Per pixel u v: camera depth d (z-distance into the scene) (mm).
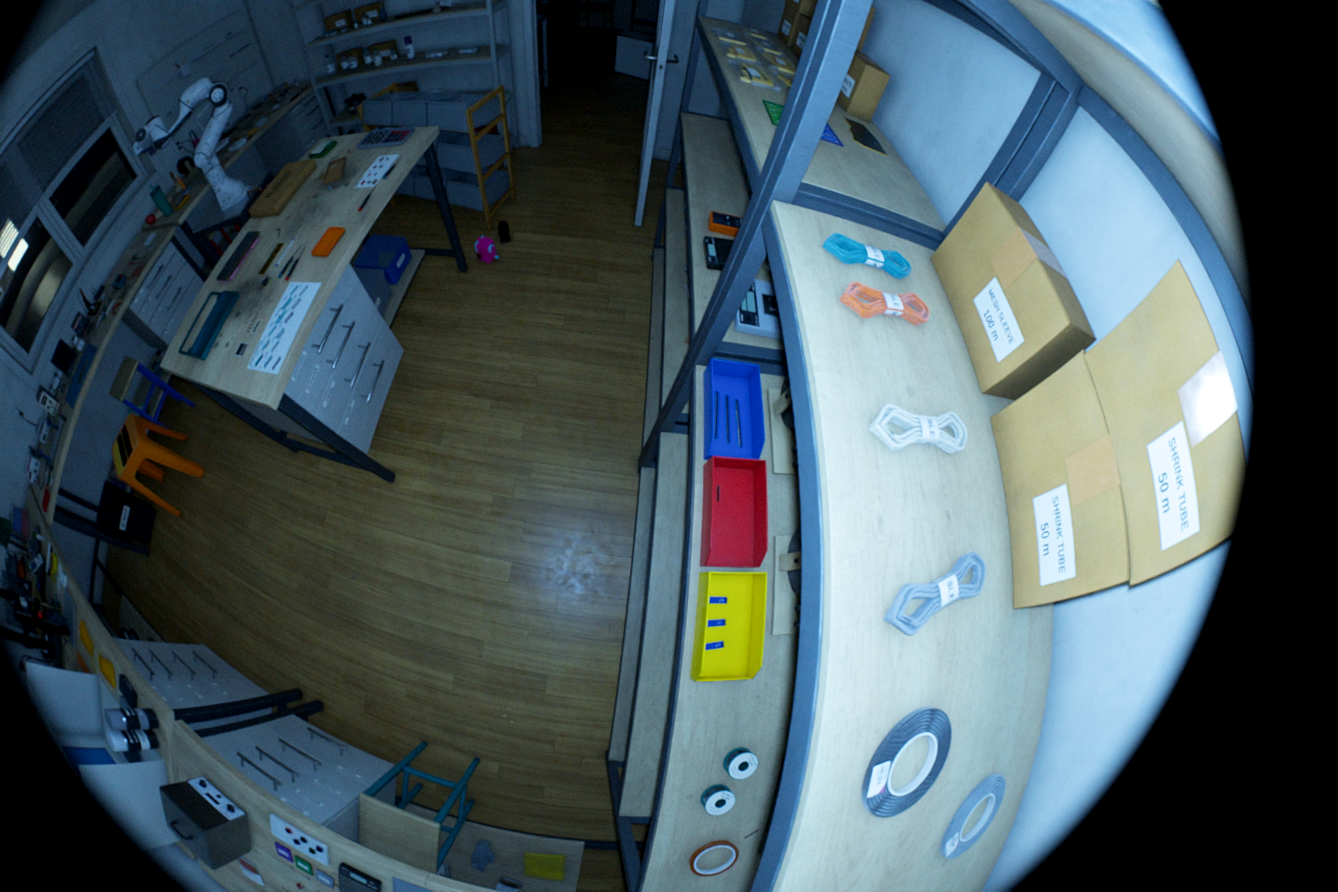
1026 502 218
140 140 753
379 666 1102
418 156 1296
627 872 350
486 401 1714
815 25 284
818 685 198
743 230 553
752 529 635
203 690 539
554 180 2553
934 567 226
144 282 1110
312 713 872
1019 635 171
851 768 147
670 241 1566
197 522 1237
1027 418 240
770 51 862
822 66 288
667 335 1327
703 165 1201
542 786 911
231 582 1137
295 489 1425
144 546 1063
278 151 2207
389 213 2360
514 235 2253
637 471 1587
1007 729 116
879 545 241
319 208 1113
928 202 513
